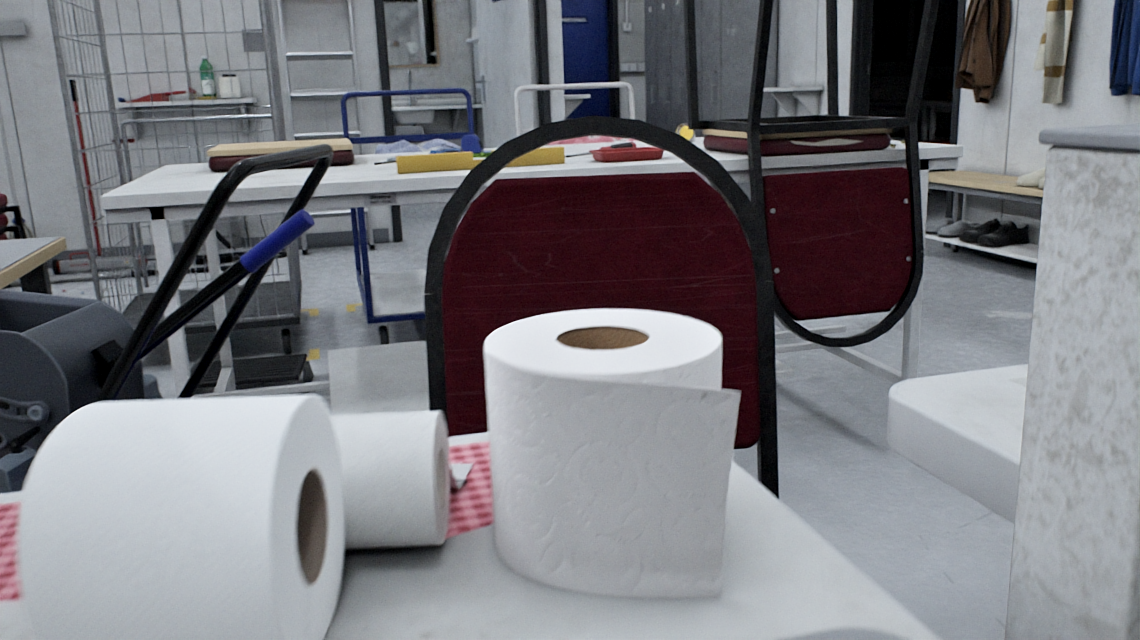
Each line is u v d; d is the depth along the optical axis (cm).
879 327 228.0
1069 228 34.8
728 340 116.6
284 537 34.0
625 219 115.5
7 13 548.3
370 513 43.1
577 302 116.1
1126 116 415.7
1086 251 34.1
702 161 117.1
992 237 466.3
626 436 38.8
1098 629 35.3
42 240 272.6
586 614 39.9
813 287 223.3
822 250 223.4
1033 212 475.7
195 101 560.3
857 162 229.6
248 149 236.9
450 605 41.0
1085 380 34.8
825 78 655.2
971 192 473.9
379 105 614.0
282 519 33.9
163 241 194.0
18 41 553.0
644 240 115.7
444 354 117.4
